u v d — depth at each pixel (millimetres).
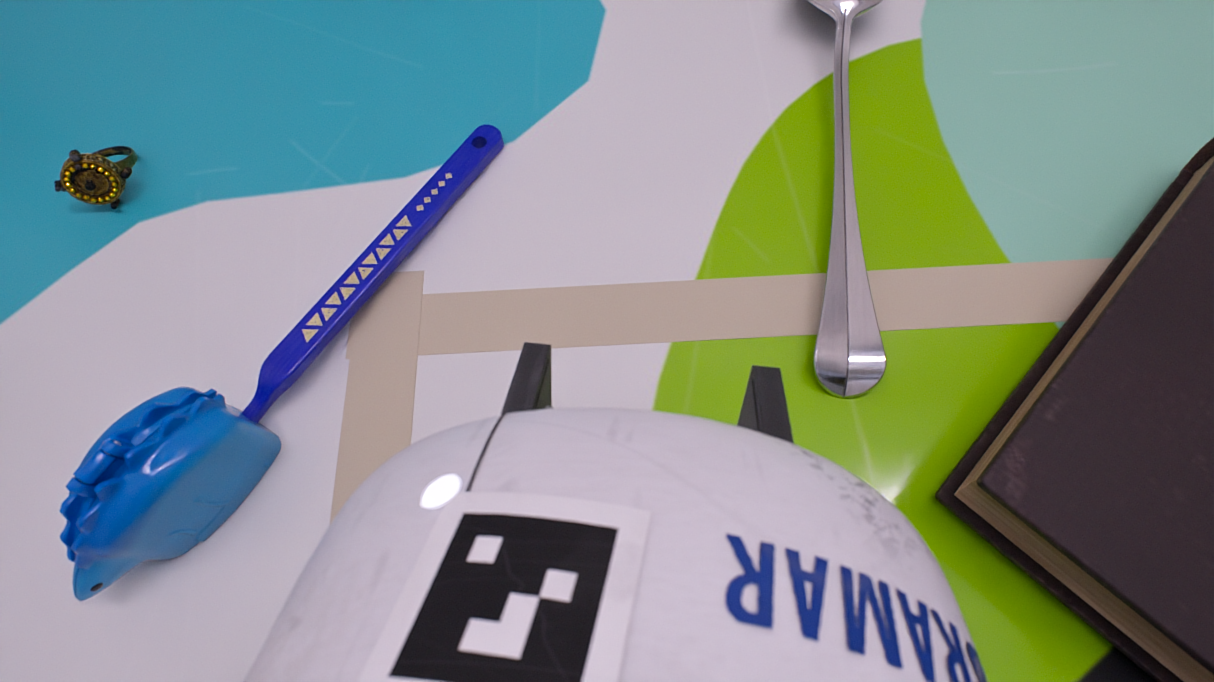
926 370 178
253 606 158
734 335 183
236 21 236
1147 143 206
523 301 189
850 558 56
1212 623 126
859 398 175
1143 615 128
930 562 65
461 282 192
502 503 56
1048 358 170
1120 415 143
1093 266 189
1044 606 154
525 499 56
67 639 156
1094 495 136
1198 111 210
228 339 186
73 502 137
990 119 211
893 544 61
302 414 177
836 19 209
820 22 229
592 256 194
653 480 58
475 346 183
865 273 180
